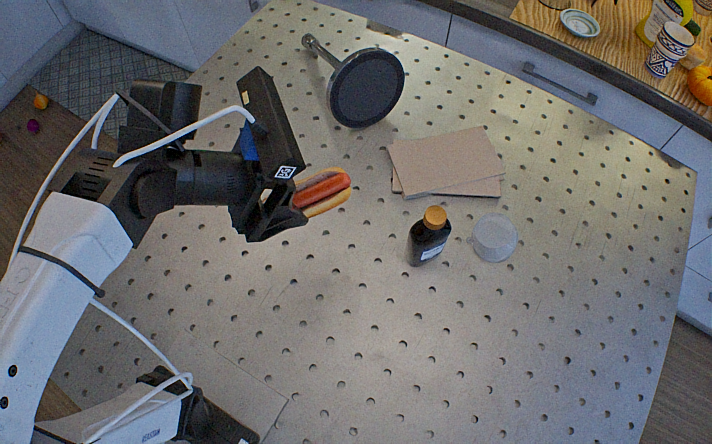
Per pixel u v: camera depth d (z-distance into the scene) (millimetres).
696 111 742
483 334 646
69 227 264
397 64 742
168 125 354
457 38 986
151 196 319
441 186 742
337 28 949
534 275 685
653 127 855
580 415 584
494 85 867
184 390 469
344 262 701
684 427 1267
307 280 688
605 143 804
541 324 649
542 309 660
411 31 1046
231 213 458
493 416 591
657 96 766
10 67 1869
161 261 704
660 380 1352
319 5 990
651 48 760
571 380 609
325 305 670
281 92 862
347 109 759
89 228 267
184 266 700
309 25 956
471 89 862
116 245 295
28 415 223
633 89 791
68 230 262
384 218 734
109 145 1842
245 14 1329
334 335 649
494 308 663
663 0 726
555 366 620
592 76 854
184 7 1464
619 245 706
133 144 345
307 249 711
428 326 653
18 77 1997
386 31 942
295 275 692
